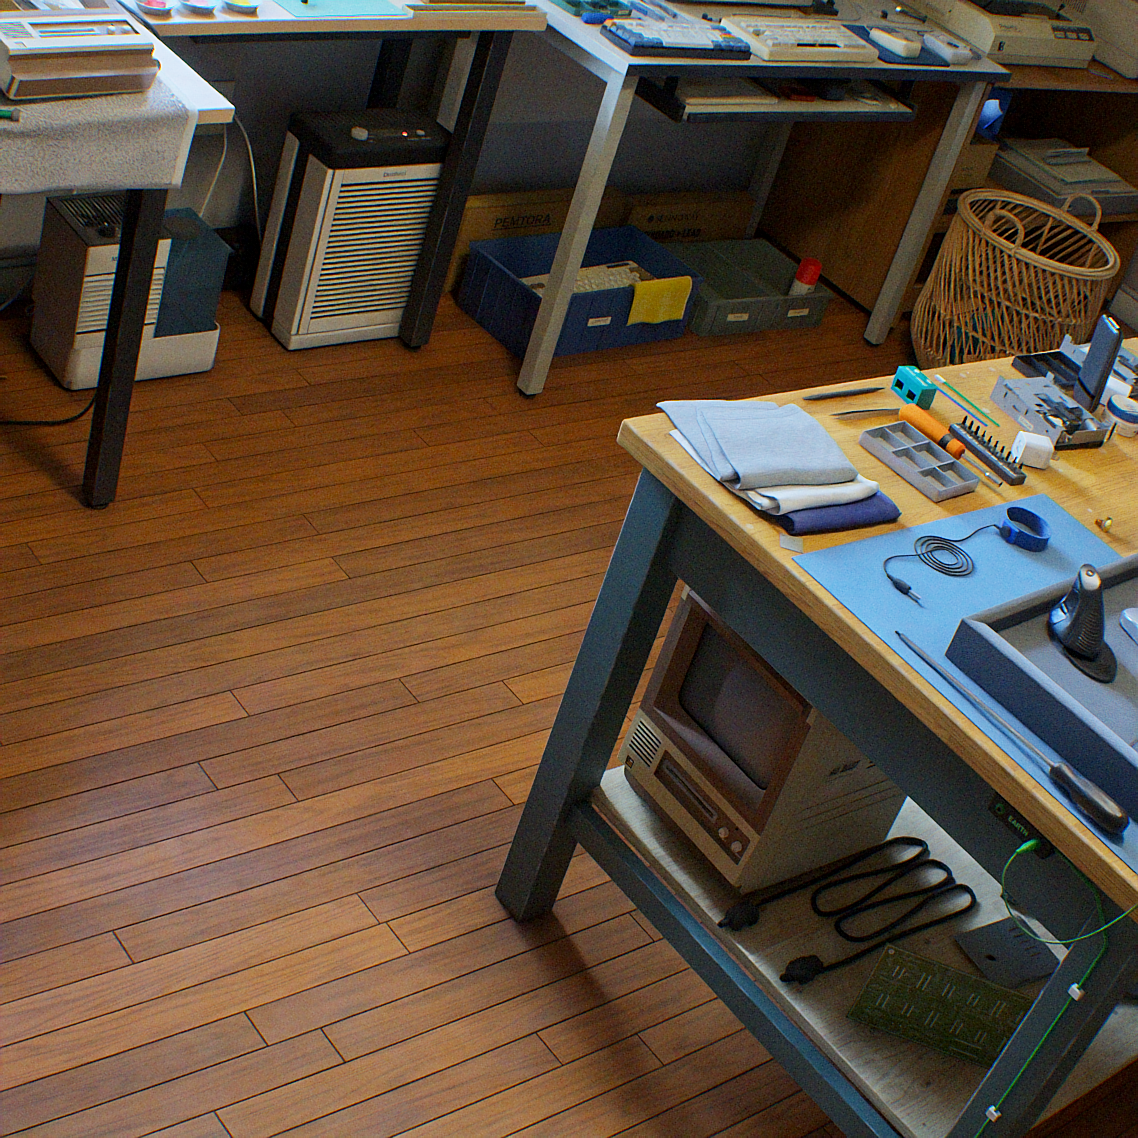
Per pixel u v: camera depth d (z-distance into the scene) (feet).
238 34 9.558
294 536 9.962
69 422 10.249
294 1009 7.330
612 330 12.634
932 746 6.126
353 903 7.907
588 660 7.361
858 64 11.652
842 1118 6.778
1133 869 5.436
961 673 6.048
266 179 11.881
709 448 6.703
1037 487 7.307
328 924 7.766
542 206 12.828
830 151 14.238
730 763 7.293
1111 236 15.879
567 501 10.997
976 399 7.811
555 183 13.566
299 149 11.002
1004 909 7.809
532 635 9.832
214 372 11.096
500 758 8.958
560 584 10.284
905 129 13.616
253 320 11.733
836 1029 6.964
